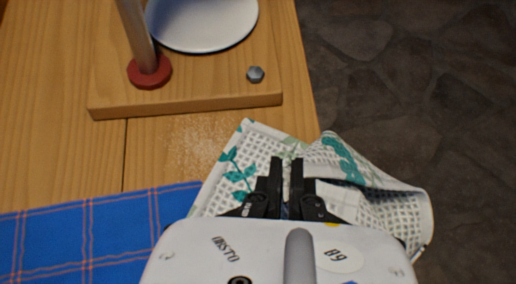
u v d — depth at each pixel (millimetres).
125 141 391
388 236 180
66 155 381
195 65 404
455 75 1455
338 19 1593
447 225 1186
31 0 483
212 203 353
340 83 1441
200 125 397
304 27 1572
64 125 398
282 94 393
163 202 355
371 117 1370
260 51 413
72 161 378
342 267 156
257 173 368
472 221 1191
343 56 1501
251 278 149
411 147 1311
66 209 352
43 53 443
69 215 350
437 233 1175
